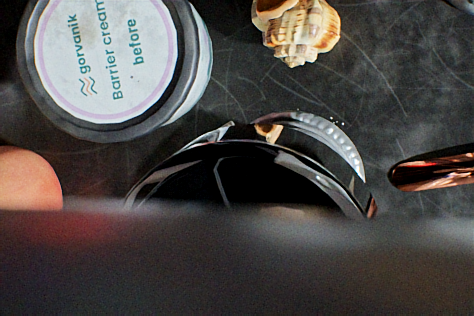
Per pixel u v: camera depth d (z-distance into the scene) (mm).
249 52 560
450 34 534
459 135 534
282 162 207
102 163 583
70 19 507
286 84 556
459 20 533
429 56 537
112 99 503
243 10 560
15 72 594
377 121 544
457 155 529
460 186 535
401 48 540
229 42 563
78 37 506
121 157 581
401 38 540
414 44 538
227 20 563
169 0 494
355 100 547
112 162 582
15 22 593
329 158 221
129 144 579
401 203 543
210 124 567
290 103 556
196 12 547
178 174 211
